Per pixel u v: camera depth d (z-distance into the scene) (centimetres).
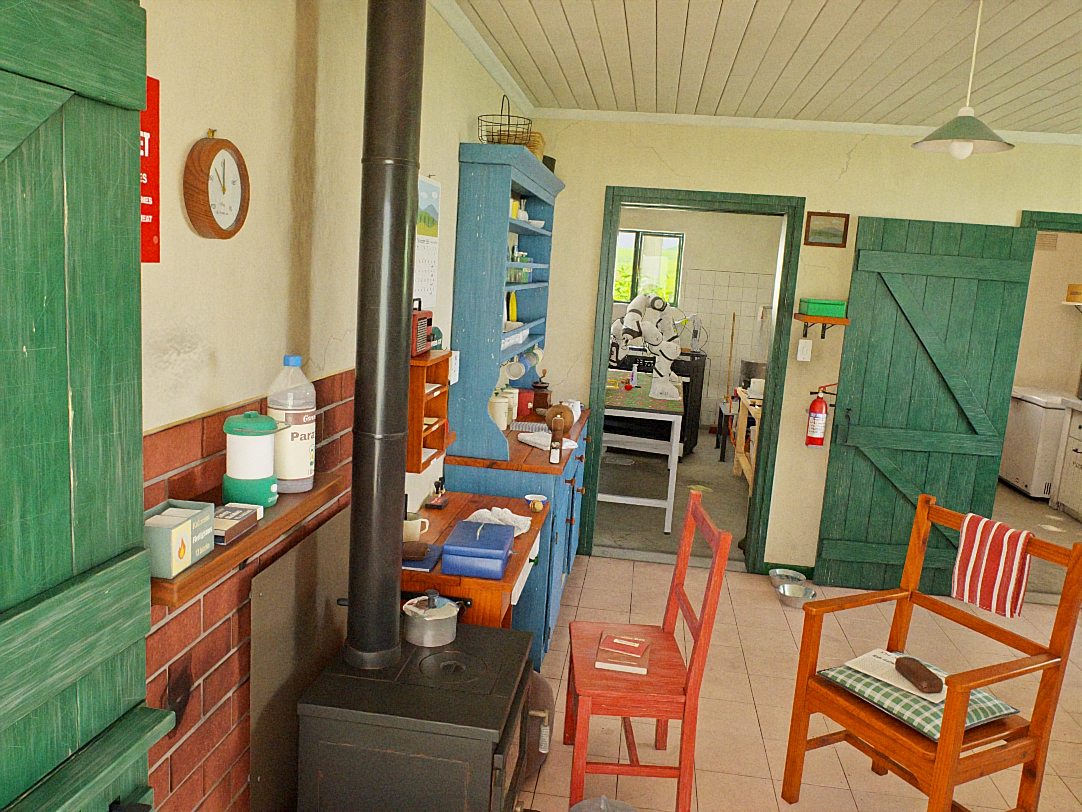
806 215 457.0
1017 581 252.4
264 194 169.1
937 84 347.5
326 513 218.3
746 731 318.7
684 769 254.6
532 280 471.7
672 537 548.1
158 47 129.7
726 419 776.0
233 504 141.7
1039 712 242.8
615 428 778.4
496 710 185.5
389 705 184.5
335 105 200.8
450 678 198.5
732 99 405.9
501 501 328.1
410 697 188.5
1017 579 252.4
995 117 402.7
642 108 444.3
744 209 460.3
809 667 267.3
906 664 253.7
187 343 145.7
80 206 89.5
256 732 181.0
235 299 161.2
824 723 328.2
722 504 635.5
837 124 444.2
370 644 199.7
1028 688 368.4
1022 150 437.5
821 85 364.2
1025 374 802.7
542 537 343.9
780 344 468.9
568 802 269.3
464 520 295.3
